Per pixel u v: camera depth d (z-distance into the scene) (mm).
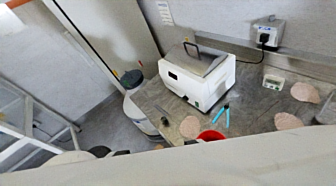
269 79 620
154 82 918
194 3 928
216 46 941
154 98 821
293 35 638
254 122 572
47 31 1528
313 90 586
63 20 1046
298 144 58
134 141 1727
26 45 1471
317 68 593
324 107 530
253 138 72
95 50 1269
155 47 1638
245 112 610
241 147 61
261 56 747
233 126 585
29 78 1591
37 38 1502
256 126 559
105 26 1233
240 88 700
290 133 74
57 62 1690
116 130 1918
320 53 608
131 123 1926
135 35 1433
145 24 1452
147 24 1609
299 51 647
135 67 1580
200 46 683
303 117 534
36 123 1761
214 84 590
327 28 541
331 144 54
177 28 1242
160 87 869
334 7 494
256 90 667
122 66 1479
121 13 1271
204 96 578
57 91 1810
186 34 1204
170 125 671
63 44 1658
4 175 59
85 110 2137
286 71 691
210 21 928
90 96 2100
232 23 821
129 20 1338
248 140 70
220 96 674
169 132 648
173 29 1297
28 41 1469
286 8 593
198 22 1012
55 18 1526
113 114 2138
